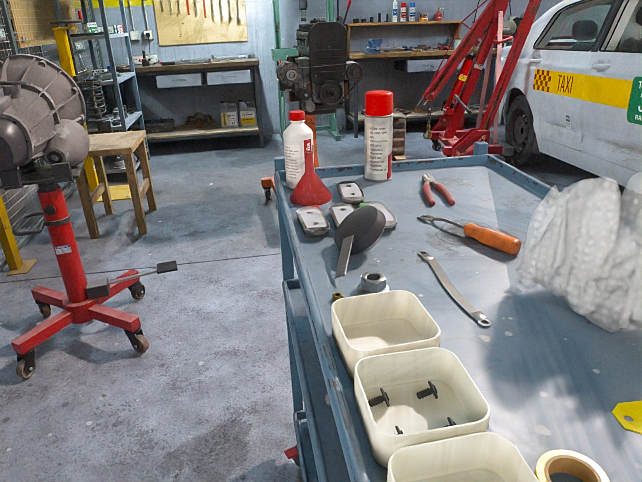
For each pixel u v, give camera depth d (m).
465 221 0.889
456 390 0.478
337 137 5.327
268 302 2.365
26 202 3.328
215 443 1.578
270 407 1.722
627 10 2.844
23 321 2.274
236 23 5.205
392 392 0.489
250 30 5.273
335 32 2.730
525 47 3.988
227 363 1.953
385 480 0.398
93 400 1.775
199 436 1.607
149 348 2.058
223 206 3.604
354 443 0.407
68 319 2.029
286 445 1.563
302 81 2.883
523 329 0.582
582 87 3.045
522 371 0.513
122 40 5.098
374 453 0.409
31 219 3.391
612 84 2.734
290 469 1.476
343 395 0.463
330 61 2.790
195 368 1.930
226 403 1.746
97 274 2.689
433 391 0.467
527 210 0.928
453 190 1.046
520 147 4.294
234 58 5.085
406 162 1.185
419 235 0.841
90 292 2.063
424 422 0.451
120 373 1.913
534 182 1.022
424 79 5.817
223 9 5.125
